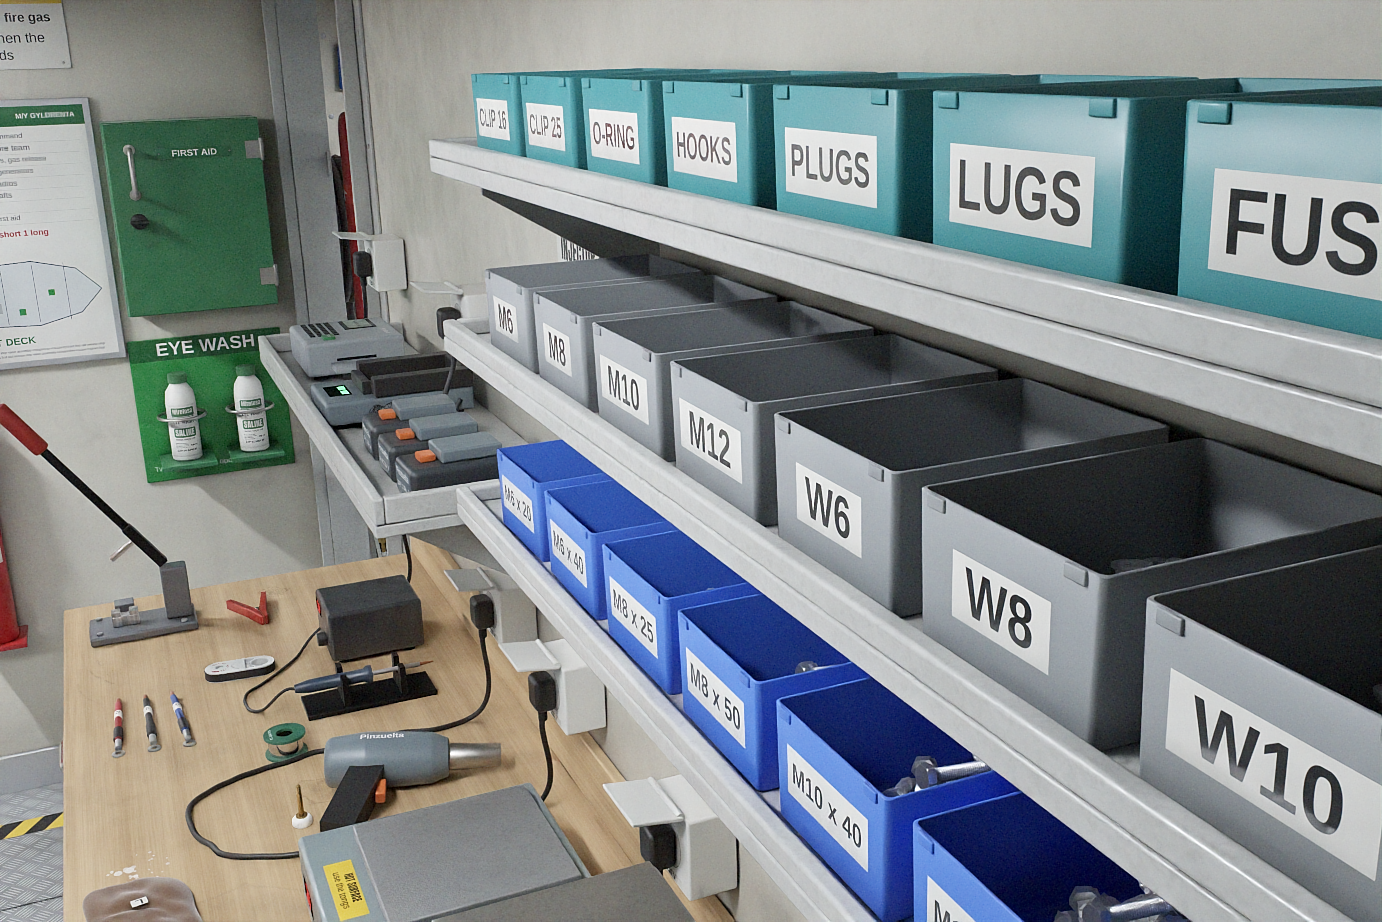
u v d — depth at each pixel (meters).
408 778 1.666
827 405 0.695
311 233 3.314
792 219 0.594
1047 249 0.470
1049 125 0.459
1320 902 0.380
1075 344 0.429
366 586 2.102
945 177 0.520
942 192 0.524
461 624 2.164
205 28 3.178
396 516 1.433
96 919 1.424
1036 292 0.444
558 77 0.911
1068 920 0.625
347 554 3.561
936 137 0.521
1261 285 0.386
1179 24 0.625
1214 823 0.435
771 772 0.770
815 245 0.575
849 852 0.674
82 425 3.293
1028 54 0.725
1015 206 0.482
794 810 0.730
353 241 3.508
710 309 0.953
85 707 1.919
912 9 0.818
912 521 0.595
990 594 0.529
